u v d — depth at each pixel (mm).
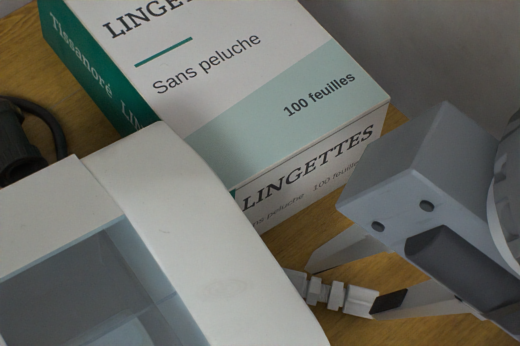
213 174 490
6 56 697
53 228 473
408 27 744
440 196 413
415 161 410
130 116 630
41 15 685
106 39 614
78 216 477
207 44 617
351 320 607
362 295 598
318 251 566
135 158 501
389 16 754
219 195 485
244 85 602
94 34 615
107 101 655
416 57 756
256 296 465
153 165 496
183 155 499
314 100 599
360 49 806
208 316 458
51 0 650
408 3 728
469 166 419
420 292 542
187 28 623
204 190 485
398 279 624
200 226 477
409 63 767
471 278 435
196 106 591
